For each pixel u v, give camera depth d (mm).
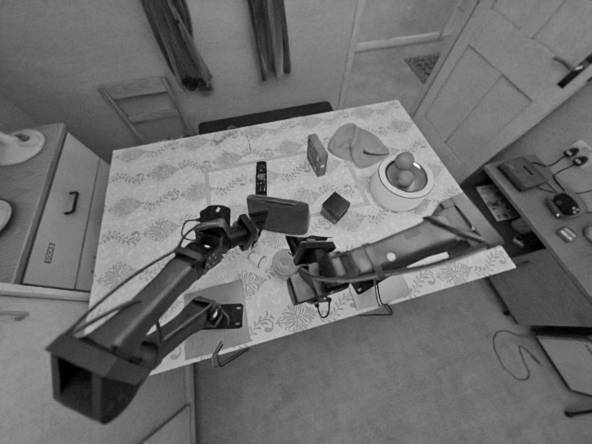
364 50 2901
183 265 414
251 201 698
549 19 1082
